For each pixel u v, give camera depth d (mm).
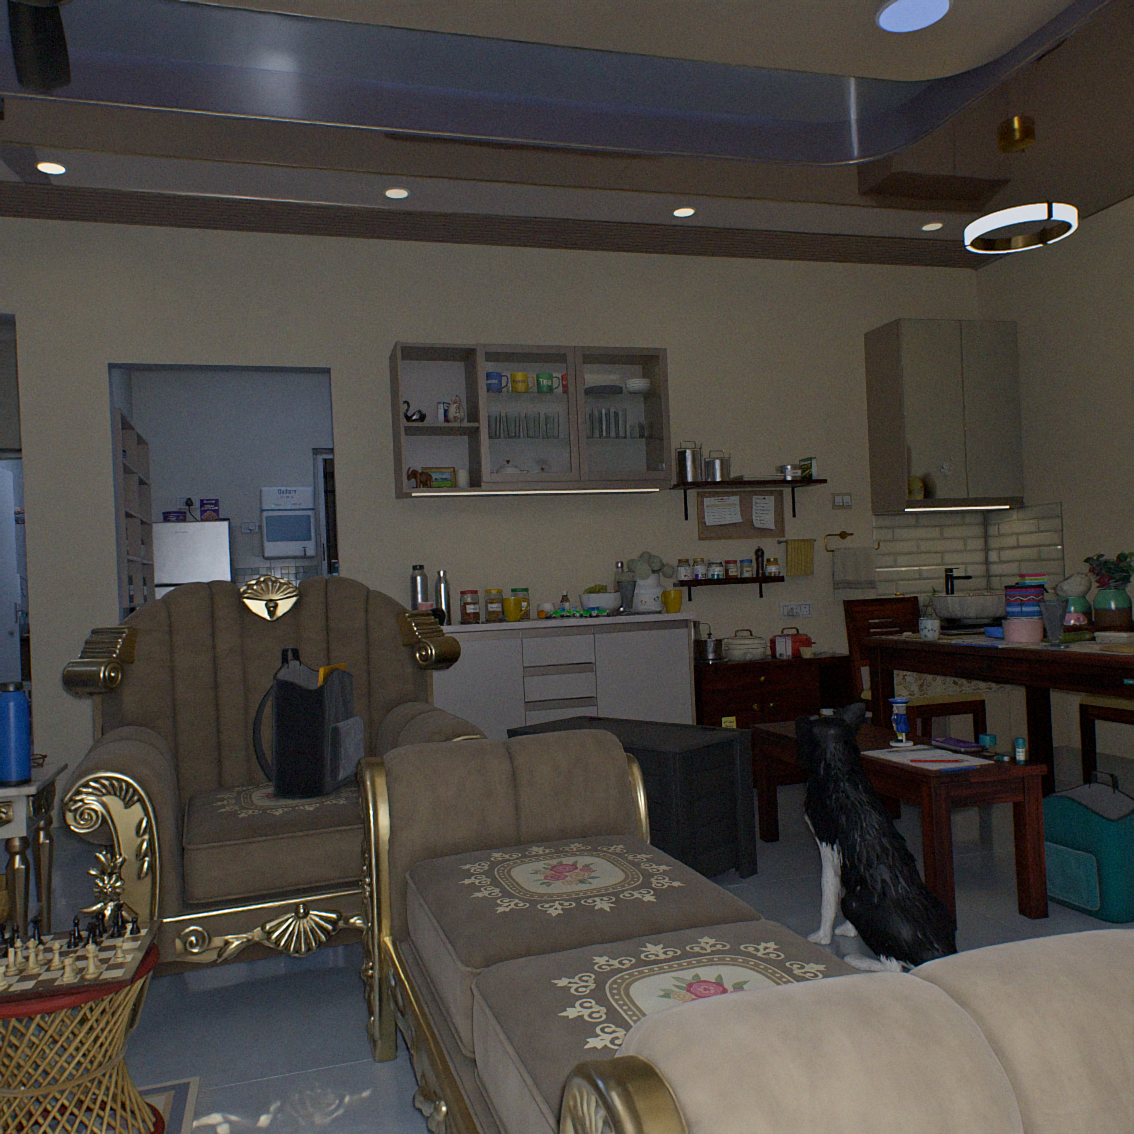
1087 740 4273
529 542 4919
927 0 3087
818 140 4125
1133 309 4655
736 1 3070
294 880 2470
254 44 3367
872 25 3243
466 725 2649
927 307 5573
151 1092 2137
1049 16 3253
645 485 4759
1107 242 4784
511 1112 1273
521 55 3502
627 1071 765
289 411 7170
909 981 863
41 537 4324
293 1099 2084
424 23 3110
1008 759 3012
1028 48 3370
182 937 2378
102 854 2303
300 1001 2576
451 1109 1442
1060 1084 797
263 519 6889
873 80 3801
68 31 3260
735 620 5217
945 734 4958
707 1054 765
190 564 6380
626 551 5058
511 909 1704
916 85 3859
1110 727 4877
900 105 4008
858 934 2871
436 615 4403
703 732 3466
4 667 7036
